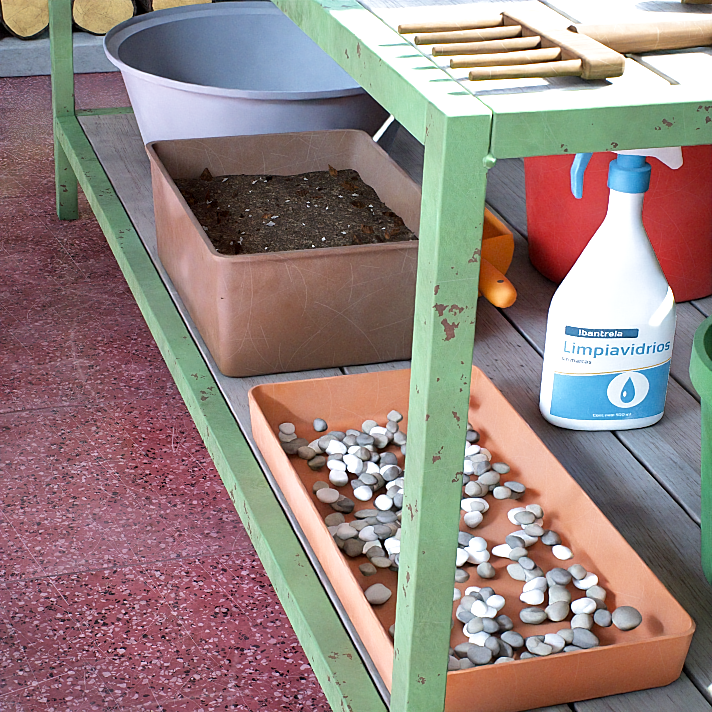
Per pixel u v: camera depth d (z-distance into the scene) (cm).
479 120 78.7
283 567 118.7
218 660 131.7
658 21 88.7
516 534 121.3
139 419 167.1
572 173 131.2
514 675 102.7
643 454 135.9
